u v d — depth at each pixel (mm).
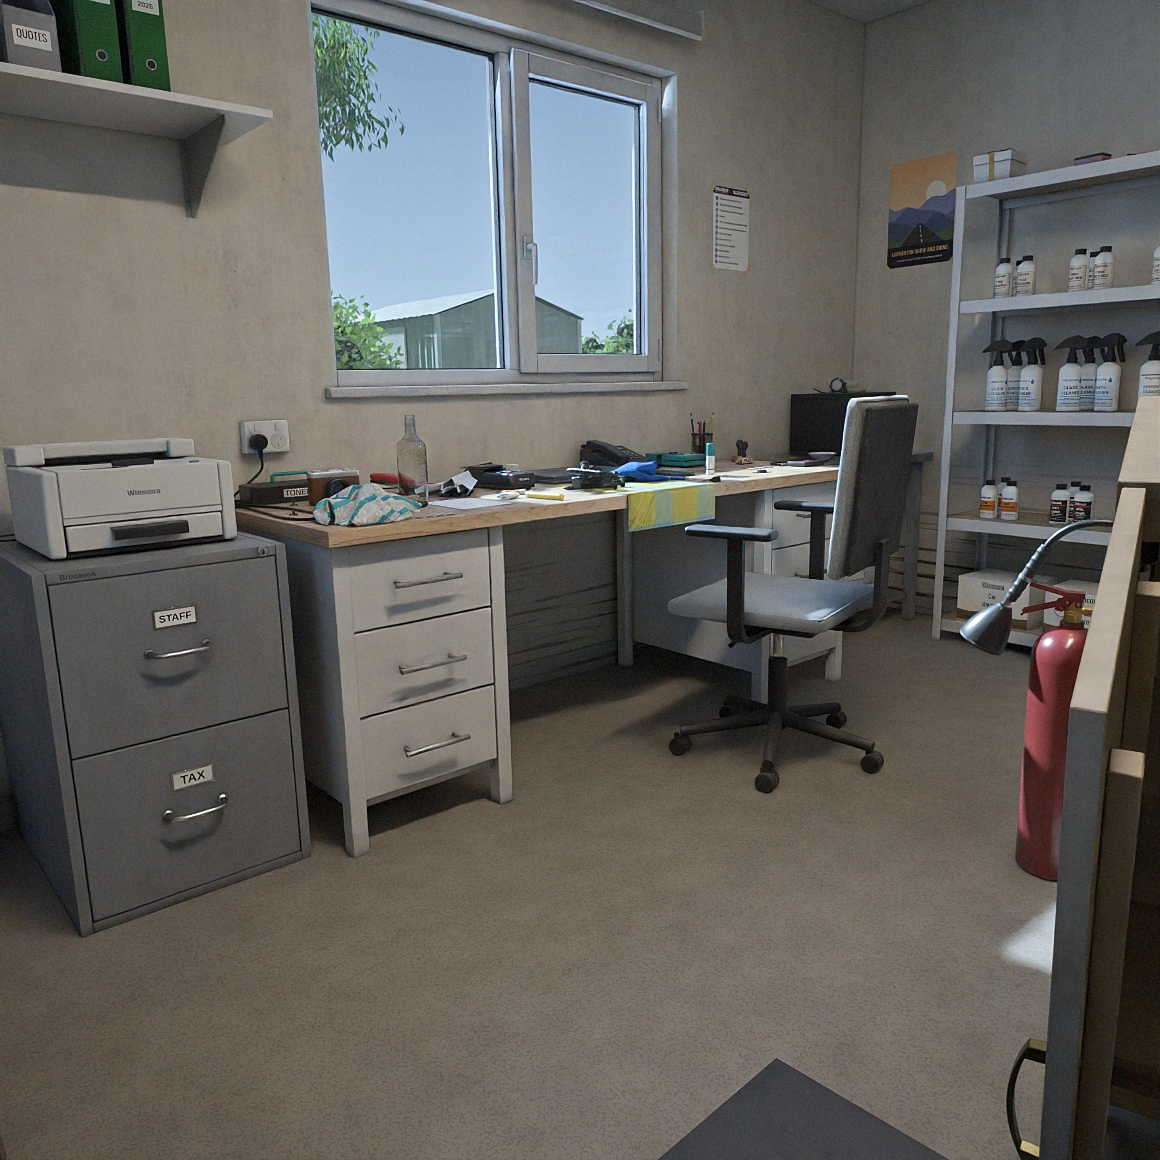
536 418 3109
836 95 3890
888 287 4040
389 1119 1325
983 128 3640
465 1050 1460
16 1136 1309
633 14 3036
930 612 4099
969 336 3801
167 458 2101
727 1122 737
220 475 1947
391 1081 1398
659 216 3442
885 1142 714
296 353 2548
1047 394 3603
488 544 2194
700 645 3177
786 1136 722
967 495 3905
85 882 1778
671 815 2244
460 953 1712
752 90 3561
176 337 2342
